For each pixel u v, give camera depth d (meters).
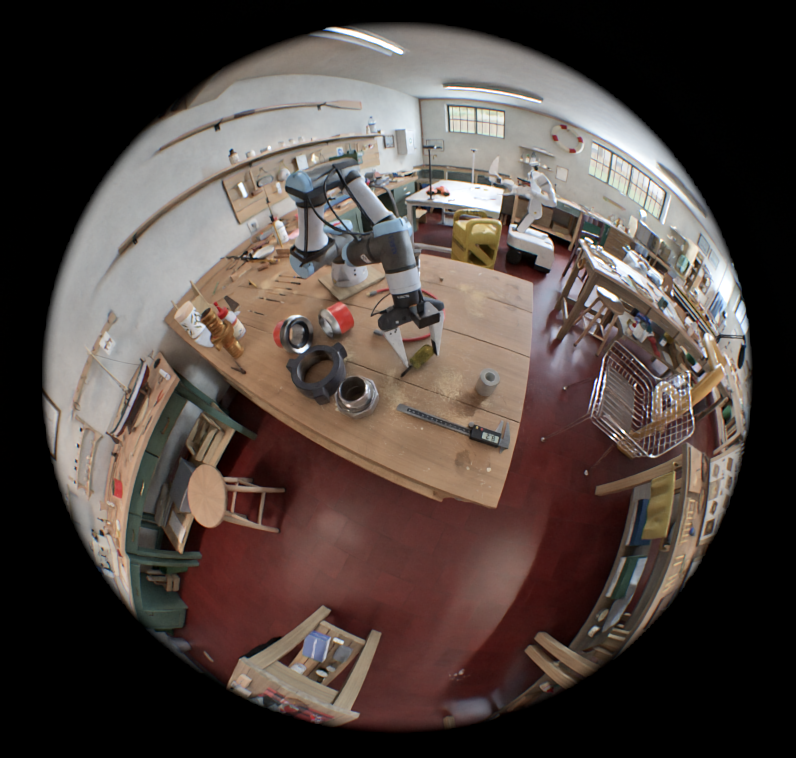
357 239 0.380
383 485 1.162
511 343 0.538
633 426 1.084
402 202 1.968
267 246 1.031
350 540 1.000
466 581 0.817
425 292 0.656
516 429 0.421
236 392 1.560
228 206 0.871
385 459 0.417
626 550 0.437
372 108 1.201
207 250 0.909
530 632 0.494
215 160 0.544
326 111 0.883
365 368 0.532
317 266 0.545
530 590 0.699
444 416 0.454
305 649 0.417
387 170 2.137
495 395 0.467
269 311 0.701
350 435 0.448
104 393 0.426
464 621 0.662
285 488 1.163
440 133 2.132
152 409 0.601
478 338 0.553
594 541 0.751
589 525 0.826
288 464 1.251
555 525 0.896
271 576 0.843
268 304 0.726
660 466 0.447
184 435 1.112
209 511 0.627
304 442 1.325
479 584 0.794
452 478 0.386
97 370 0.360
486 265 1.514
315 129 0.976
